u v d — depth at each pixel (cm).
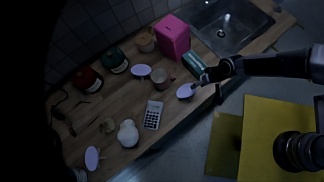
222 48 100.1
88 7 52.5
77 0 46.7
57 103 60.3
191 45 78.8
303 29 219.0
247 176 61.1
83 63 70.5
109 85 66.6
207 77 45.2
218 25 108.7
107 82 67.2
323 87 177.2
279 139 64.5
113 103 63.3
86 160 48.0
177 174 129.6
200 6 91.7
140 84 67.9
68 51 59.2
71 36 55.5
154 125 59.5
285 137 64.6
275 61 26.4
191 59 66.1
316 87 176.5
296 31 215.4
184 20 85.7
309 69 21.9
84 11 52.4
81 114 60.0
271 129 70.3
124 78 68.6
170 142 140.9
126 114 61.8
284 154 59.9
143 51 74.1
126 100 64.3
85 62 70.8
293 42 204.9
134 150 56.2
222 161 135.4
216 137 144.3
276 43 201.2
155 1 74.8
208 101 112.2
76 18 51.8
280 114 73.7
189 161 135.0
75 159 52.0
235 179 130.4
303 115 74.1
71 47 59.1
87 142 55.5
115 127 59.2
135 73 64.0
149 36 70.9
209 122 151.2
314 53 20.9
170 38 57.5
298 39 208.5
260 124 71.1
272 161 64.1
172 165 132.5
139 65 65.6
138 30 81.0
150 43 70.2
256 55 30.1
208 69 46.0
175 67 72.7
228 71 35.9
